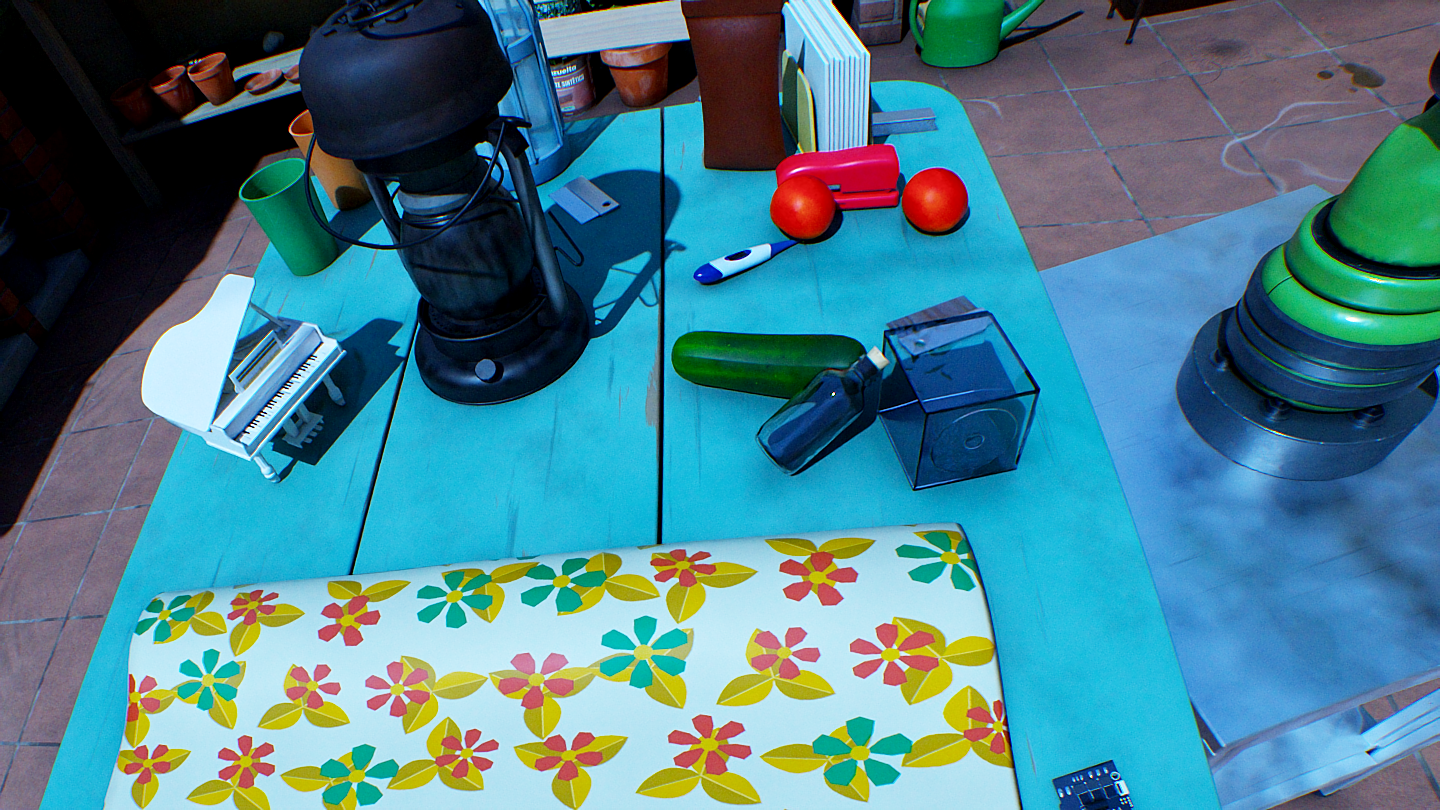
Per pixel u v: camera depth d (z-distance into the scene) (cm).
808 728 48.3
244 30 263.6
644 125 87.8
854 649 48.9
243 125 295.5
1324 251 52.5
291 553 65.7
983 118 195.4
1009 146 187.1
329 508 67.3
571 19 118.7
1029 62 205.1
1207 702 55.0
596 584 54.2
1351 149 161.5
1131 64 195.1
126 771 57.8
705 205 77.2
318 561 64.6
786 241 70.8
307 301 84.2
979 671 46.6
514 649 54.0
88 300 252.8
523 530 61.3
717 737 49.4
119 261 261.6
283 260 86.3
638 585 53.3
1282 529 60.0
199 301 232.0
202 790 55.6
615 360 68.4
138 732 59.2
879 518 55.0
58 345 242.4
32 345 242.6
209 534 69.3
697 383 65.0
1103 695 45.3
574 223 80.3
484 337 65.0
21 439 219.7
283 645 58.1
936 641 47.5
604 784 49.6
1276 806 102.1
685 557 54.0
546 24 120.0
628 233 77.4
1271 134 169.7
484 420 68.2
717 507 58.4
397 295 80.7
